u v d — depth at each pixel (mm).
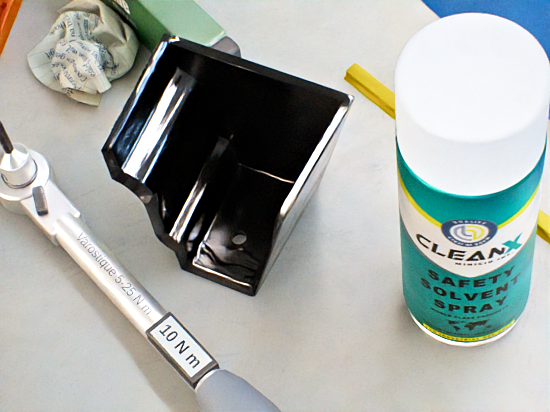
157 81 689
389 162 759
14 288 744
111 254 729
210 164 737
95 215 760
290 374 705
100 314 731
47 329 730
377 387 697
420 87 556
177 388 707
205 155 738
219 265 732
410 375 698
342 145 767
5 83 809
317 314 719
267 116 705
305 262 734
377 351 706
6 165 740
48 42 806
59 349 724
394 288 722
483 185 570
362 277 727
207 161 738
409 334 709
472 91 552
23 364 722
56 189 752
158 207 697
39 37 822
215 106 720
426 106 551
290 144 718
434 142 551
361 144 766
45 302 738
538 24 1696
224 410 670
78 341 725
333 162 762
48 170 757
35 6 834
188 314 726
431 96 553
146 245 748
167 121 693
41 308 736
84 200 766
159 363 715
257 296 728
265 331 718
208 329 721
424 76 558
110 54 805
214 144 742
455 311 668
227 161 744
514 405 685
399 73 560
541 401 685
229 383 677
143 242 749
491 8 1714
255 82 682
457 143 545
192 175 729
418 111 550
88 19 801
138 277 740
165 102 696
